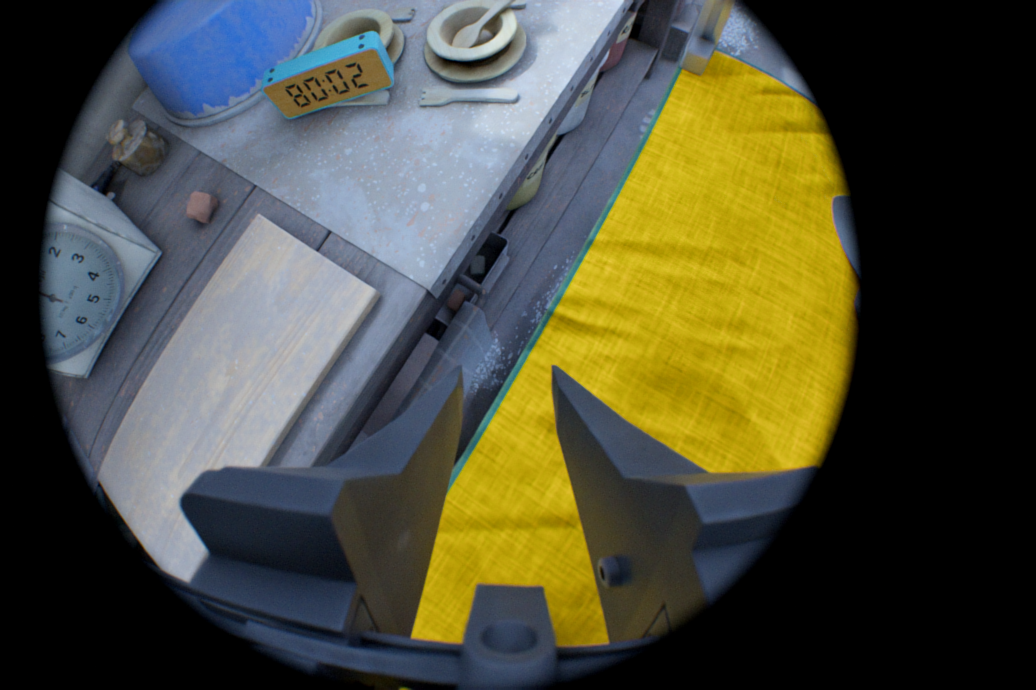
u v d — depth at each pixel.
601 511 0.074
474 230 0.393
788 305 0.182
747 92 0.223
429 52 0.448
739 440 0.169
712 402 0.177
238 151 0.474
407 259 0.382
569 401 0.094
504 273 1.017
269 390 0.349
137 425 0.365
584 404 0.091
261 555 0.052
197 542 0.316
